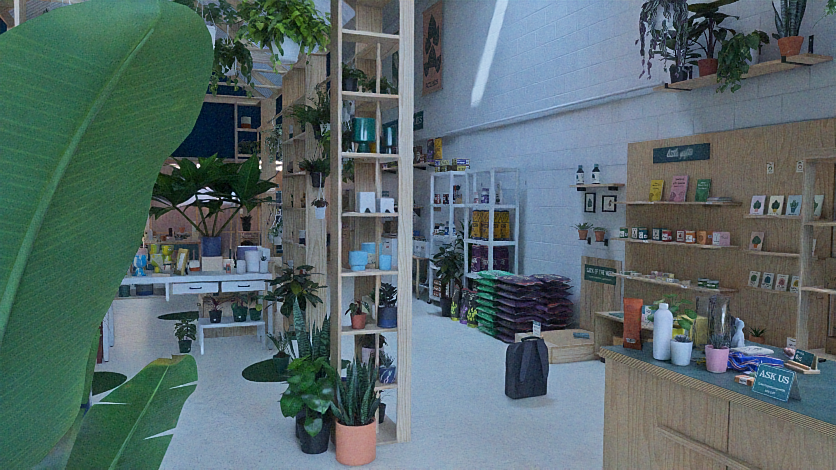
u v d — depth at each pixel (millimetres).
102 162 431
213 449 3765
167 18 356
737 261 4825
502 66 8134
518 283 6512
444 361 5911
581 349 5949
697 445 2052
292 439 3937
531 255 7563
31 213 419
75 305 533
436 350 6349
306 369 3675
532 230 7534
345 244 13916
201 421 4242
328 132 4903
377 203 3848
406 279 3852
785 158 4438
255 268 6398
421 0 10601
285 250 6902
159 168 511
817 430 1671
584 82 6569
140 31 351
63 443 803
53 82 353
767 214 4538
